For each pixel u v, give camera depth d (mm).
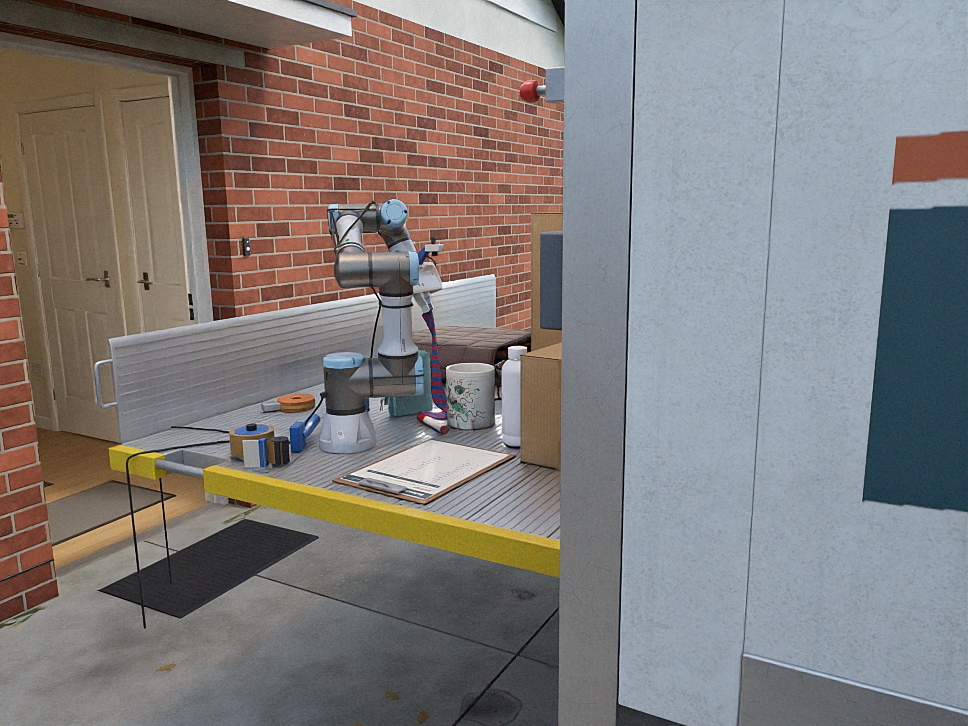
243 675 2346
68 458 4441
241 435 1609
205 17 2920
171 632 2591
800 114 805
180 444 1745
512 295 5858
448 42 4782
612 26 887
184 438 1793
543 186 6166
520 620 2639
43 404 5030
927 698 848
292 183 3706
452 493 1425
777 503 890
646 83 877
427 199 4733
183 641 2536
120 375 1740
